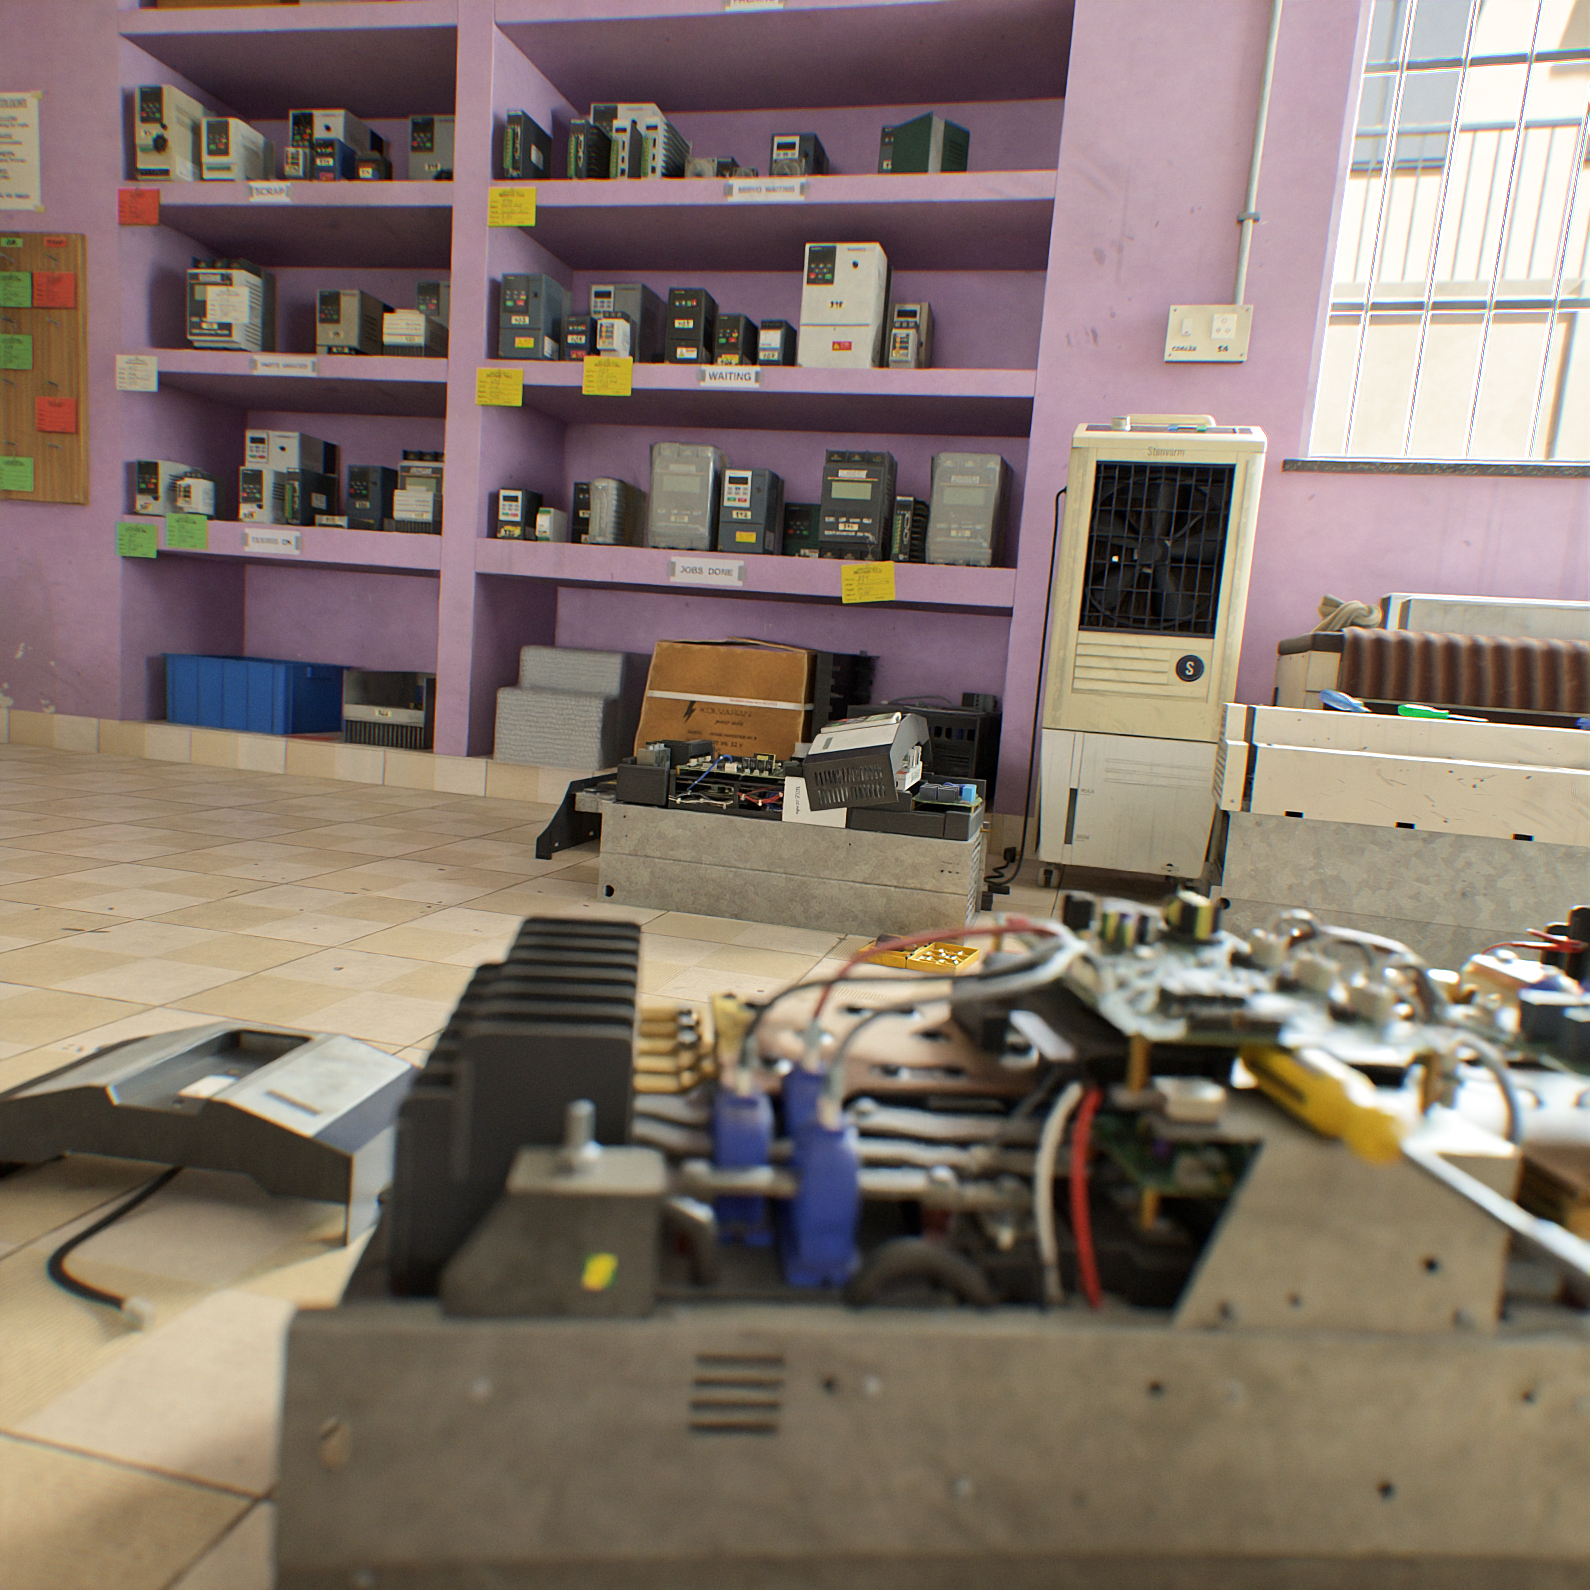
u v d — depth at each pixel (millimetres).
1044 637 2507
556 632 3711
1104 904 718
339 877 2098
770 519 3083
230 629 3919
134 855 2156
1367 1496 501
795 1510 474
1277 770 1961
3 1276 804
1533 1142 567
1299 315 2667
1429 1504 505
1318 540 2698
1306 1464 496
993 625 3381
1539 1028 602
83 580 3518
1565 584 2590
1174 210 2710
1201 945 694
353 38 3209
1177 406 2744
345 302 3539
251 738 3421
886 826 1935
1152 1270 509
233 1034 1016
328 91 3538
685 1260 500
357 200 3197
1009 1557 491
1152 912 676
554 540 3231
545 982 579
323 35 3210
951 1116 583
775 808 2020
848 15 2884
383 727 3377
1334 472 2672
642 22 2993
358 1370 448
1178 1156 521
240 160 3359
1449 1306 498
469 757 3274
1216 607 2376
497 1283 454
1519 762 1968
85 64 3356
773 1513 473
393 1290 497
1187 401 2738
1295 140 2640
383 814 2827
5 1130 894
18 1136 893
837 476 2953
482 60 3078
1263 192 2664
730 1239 517
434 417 3729
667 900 2029
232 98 3651
